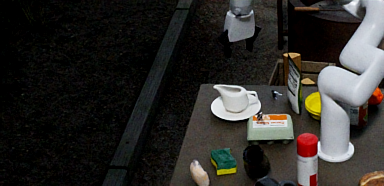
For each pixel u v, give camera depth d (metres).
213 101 2.946
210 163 2.669
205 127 2.849
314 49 4.722
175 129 4.524
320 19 4.588
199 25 5.572
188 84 4.915
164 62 4.950
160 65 4.923
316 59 4.747
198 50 5.273
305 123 2.821
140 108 4.531
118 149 4.213
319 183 2.537
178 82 4.952
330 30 4.587
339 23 4.539
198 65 5.108
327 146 2.617
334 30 4.575
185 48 5.310
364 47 2.495
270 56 5.133
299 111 2.862
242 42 5.318
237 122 2.859
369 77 2.441
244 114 2.868
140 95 4.648
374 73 2.447
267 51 5.190
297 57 4.413
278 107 2.920
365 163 2.604
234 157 2.686
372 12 2.532
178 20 5.416
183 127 4.531
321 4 5.168
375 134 2.733
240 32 2.702
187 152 2.731
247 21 2.690
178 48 5.237
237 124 2.849
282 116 2.744
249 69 5.017
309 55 4.775
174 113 4.663
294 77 2.823
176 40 5.185
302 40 4.775
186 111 4.671
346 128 2.580
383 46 4.190
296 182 2.550
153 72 4.858
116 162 4.118
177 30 5.294
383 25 2.529
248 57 5.144
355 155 2.644
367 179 2.411
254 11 5.678
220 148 2.736
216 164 2.629
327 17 4.578
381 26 2.527
